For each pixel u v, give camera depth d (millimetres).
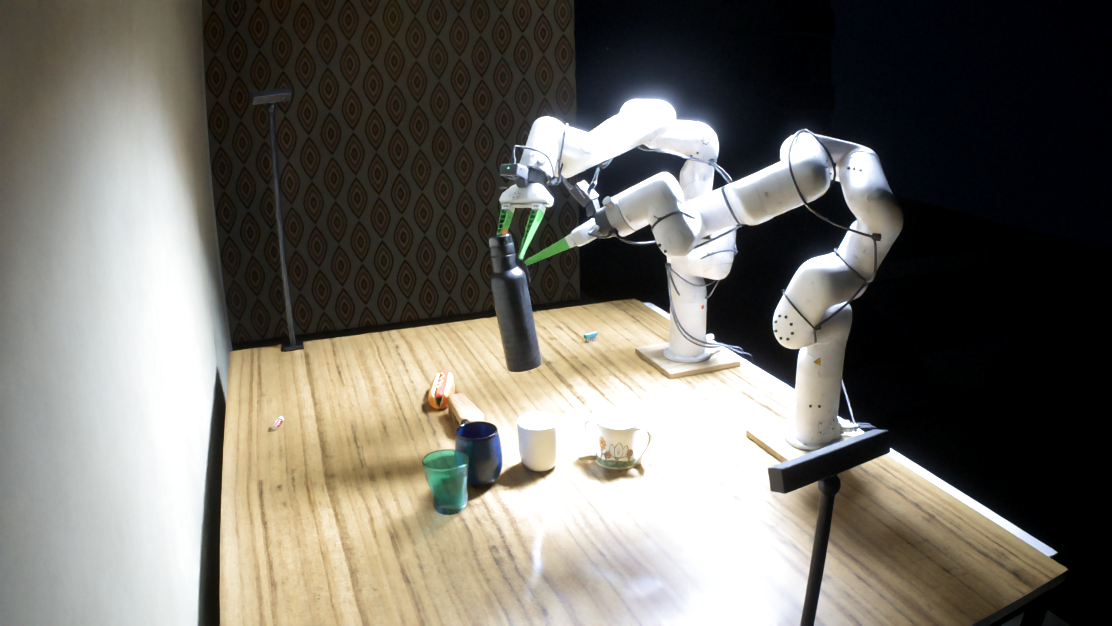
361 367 2145
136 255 1162
